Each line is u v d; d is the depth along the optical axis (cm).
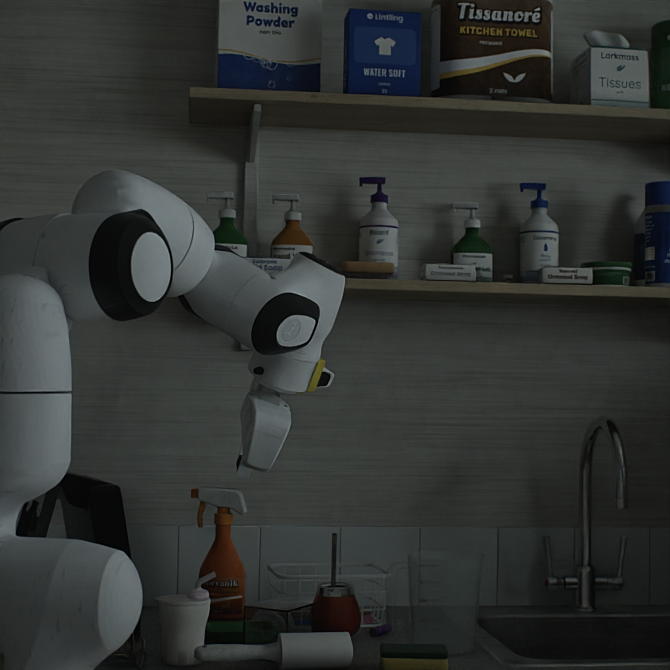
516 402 237.9
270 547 229.7
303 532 230.5
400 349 235.9
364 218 229.7
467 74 225.9
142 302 120.5
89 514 192.8
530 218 233.7
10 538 117.7
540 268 222.6
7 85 230.2
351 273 219.2
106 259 118.3
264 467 163.8
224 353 232.1
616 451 211.7
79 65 232.0
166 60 233.9
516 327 238.8
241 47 223.4
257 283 158.2
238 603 214.1
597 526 238.4
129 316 121.7
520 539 235.1
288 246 225.8
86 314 122.3
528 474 237.4
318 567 230.5
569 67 242.9
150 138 232.7
